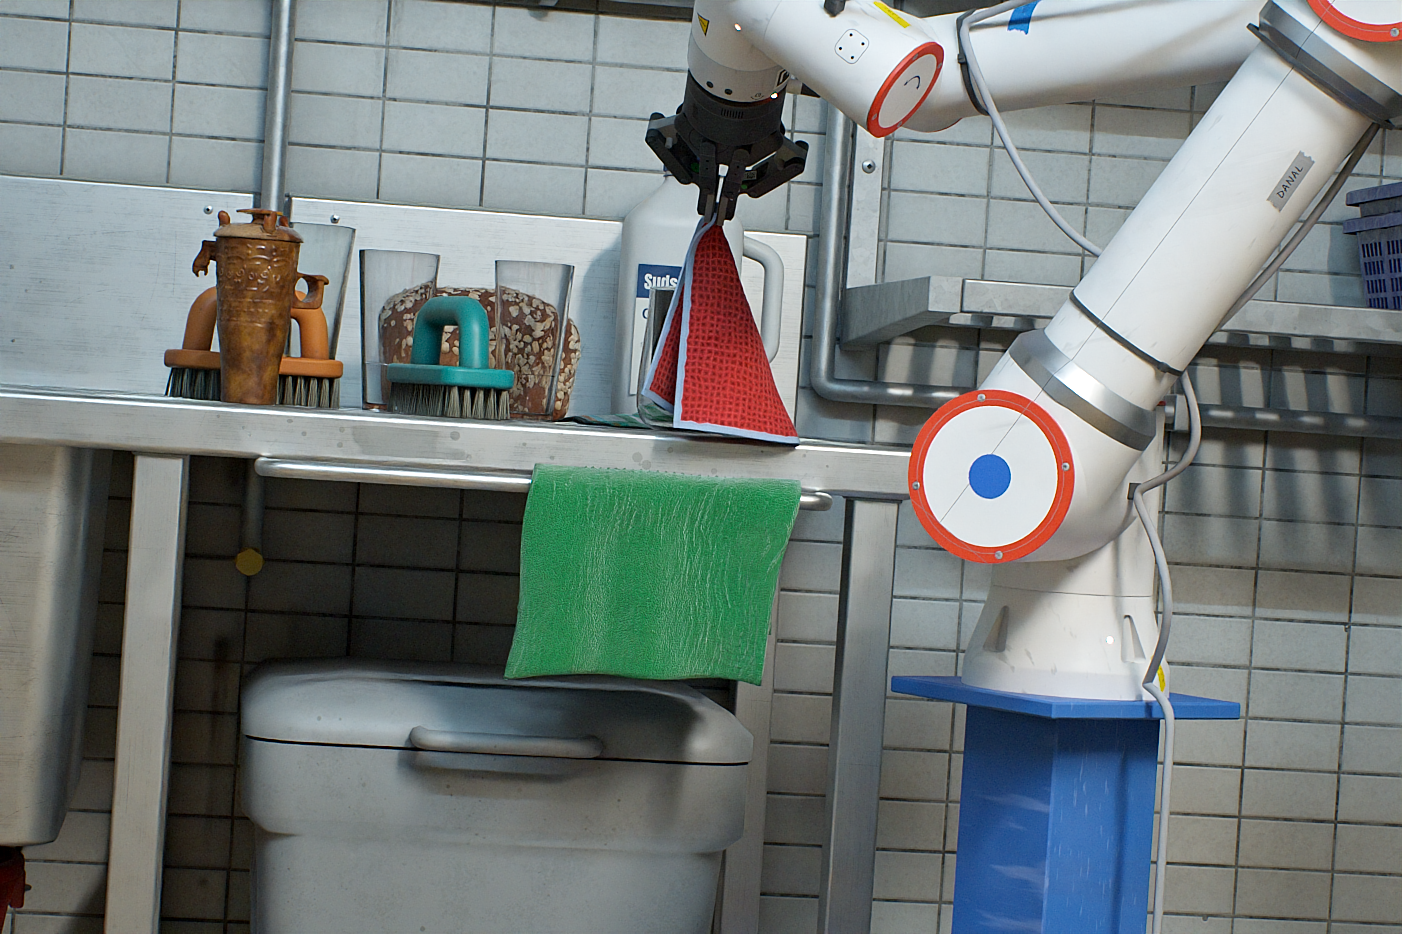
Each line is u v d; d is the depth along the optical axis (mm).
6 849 2878
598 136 3288
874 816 2723
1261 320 2954
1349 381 3400
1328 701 3405
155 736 2642
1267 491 3391
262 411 2636
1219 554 3386
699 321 2651
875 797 2722
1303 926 3408
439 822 2747
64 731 2701
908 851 3350
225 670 3252
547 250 3262
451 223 3249
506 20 3273
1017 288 2923
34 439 2613
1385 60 2170
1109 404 2240
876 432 3334
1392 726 3415
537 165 3281
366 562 3268
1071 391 2236
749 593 2634
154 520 2637
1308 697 3402
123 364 3209
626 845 2780
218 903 3257
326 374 2891
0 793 2675
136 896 2643
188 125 3234
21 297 3195
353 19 3253
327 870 2754
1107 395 2241
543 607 2605
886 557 2719
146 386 3213
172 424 2626
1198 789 3389
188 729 3249
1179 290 2225
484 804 2752
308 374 2884
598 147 3289
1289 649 3398
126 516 3235
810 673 3331
